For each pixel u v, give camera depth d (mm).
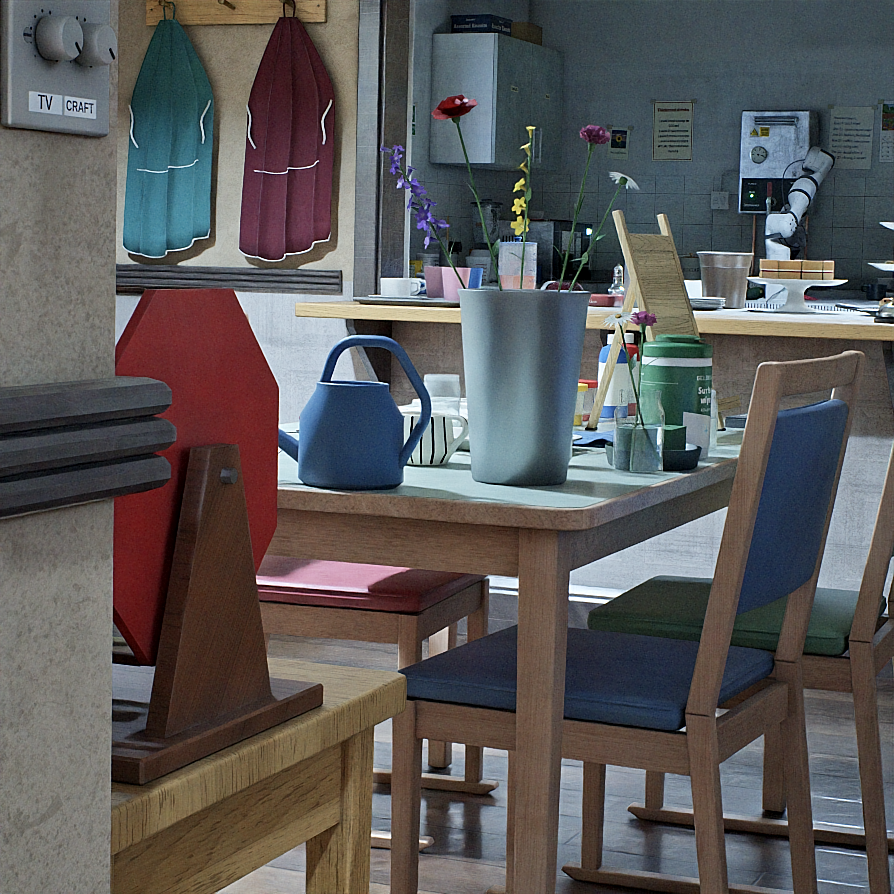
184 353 1273
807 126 9694
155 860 1244
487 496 2614
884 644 3454
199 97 5758
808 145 9701
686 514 3176
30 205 976
